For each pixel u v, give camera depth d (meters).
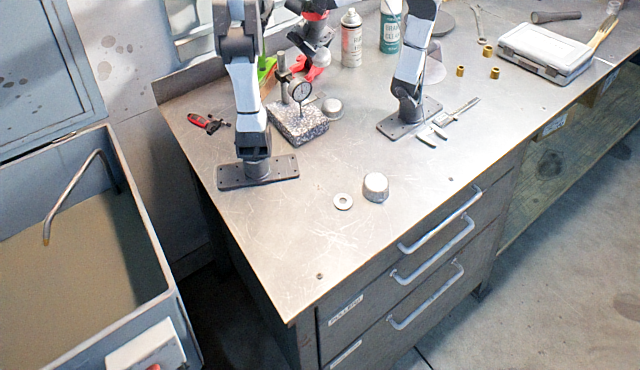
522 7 1.598
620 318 1.431
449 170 0.994
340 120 1.174
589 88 1.235
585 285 1.533
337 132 1.136
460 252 1.228
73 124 1.150
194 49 1.302
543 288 1.539
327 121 1.130
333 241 0.870
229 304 1.599
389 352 1.225
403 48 1.040
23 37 1.025
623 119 1.921
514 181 1.265
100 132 1.187
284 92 1.175
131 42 1.228
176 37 1.300
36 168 1.124
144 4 1.206
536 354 1.370
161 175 1.468
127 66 1.248
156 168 1.445
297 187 0.995
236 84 0.905
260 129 0.961
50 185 1.164
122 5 1.173
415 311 1.112
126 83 1.267
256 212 0.947
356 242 0.864
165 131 1.408
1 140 1.065
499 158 1.010
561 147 1.820
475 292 1.543
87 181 1.222
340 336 0.990
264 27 1.141
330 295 0.827
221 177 1.028
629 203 1.791
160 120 1.381
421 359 1.390
